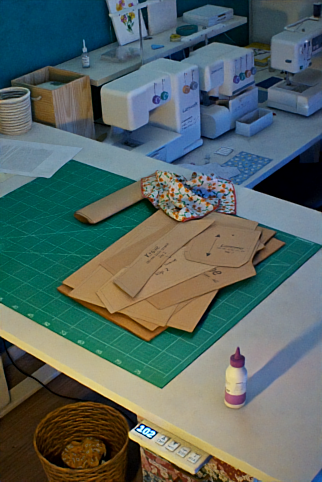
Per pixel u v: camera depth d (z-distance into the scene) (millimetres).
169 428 1352
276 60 2882
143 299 1631
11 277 1757
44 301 1671
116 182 2127
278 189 2988
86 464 2300
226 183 2019
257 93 2891
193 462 1291
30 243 1879
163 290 1654
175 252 1778
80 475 2208
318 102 2937
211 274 1696
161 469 1985
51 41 2726
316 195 2926
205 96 2848
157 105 2527
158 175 2066
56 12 2699
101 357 1507
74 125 2603
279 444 1283
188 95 2597
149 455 1991
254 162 2616
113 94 2441
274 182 3008
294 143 2733
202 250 1776
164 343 1529
